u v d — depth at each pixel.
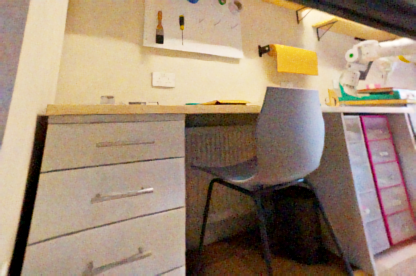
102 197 0.609
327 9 0.238
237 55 1.702
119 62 1.313
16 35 0.360
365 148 1.436
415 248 1.323
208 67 1.589
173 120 0.859
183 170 0.768
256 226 1.468
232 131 1.457
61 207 0.598
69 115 0.651
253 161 1.211
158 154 0.741
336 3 0.225
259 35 1.897
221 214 1.298
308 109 0.900
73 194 0.615
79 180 0.628
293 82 1.962
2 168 0.344
